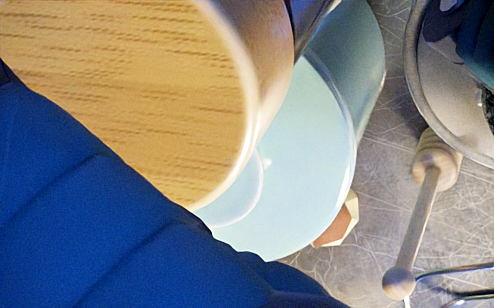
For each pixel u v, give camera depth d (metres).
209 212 0.399
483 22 0.105
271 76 0.233
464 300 0.509
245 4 0.227
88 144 0.057
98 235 0.053
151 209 0.054
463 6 0.112
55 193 0.054
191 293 0.051
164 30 0.221
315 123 0.385
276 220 0.410
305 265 0.532
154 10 0.220
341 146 0.388
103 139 0.240
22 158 0.055
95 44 0.228
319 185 0.398
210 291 0.051
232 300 0.051
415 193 0.493
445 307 0.509
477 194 0.483
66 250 0.052
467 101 0.371
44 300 0.051
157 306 0.051
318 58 0.383
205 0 0.216
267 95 0.231
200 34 0.219
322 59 0.391
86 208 0.053
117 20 0.224
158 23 0.221
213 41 0.219
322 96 0.380
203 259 0.053
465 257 0.501
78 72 0.233
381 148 0.487
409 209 0.498
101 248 0.052
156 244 0.053
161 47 0.224
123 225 0.053
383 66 0.459
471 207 0.487
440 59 0.372
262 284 0.054
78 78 0.234
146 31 0.223
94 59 0.230
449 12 0.114
